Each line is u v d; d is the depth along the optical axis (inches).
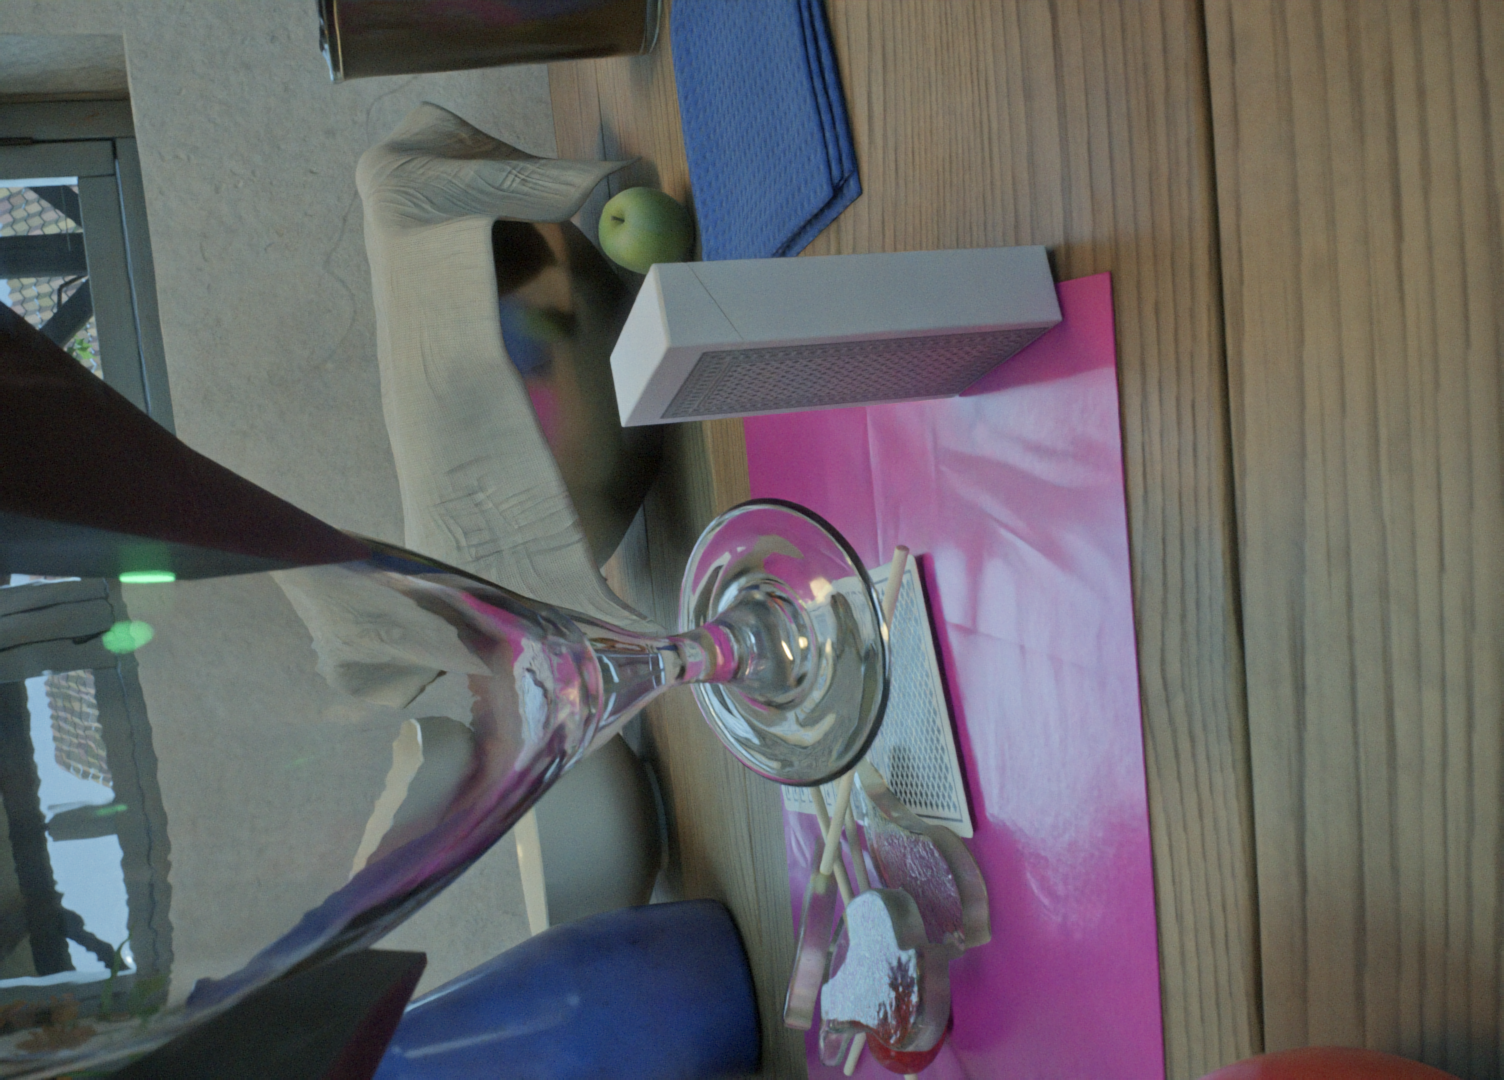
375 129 48.60
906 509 14.49
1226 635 9.24
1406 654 7.60
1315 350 8.02
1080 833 11.59
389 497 49.65
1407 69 7.03
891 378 11.66
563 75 32.54
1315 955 8.71
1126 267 9.87
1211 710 9.52
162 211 46.61
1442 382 7.09
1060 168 10.60
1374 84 7.28
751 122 17.61
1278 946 9.09
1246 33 8.26
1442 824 7.47
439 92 49.25
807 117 15.30
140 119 46.09
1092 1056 11.88
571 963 24.09
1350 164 7.54
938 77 12.53
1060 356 10.89
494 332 20.80
